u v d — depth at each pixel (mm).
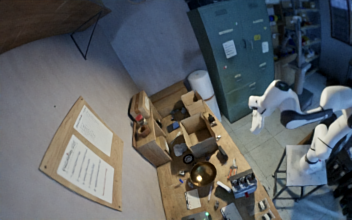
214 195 906
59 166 347
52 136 378
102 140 707
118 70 1507
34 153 261
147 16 1481
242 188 673
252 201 761
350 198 508
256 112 630
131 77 1940
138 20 1482
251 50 1634
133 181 816
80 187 396
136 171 923
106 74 1138
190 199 945
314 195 989
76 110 580
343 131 382
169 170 1217
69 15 394
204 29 1380
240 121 2372
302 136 1628
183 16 1597
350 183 569
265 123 2116
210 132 1301
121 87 1396
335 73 1786
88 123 643
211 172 1044
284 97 458
